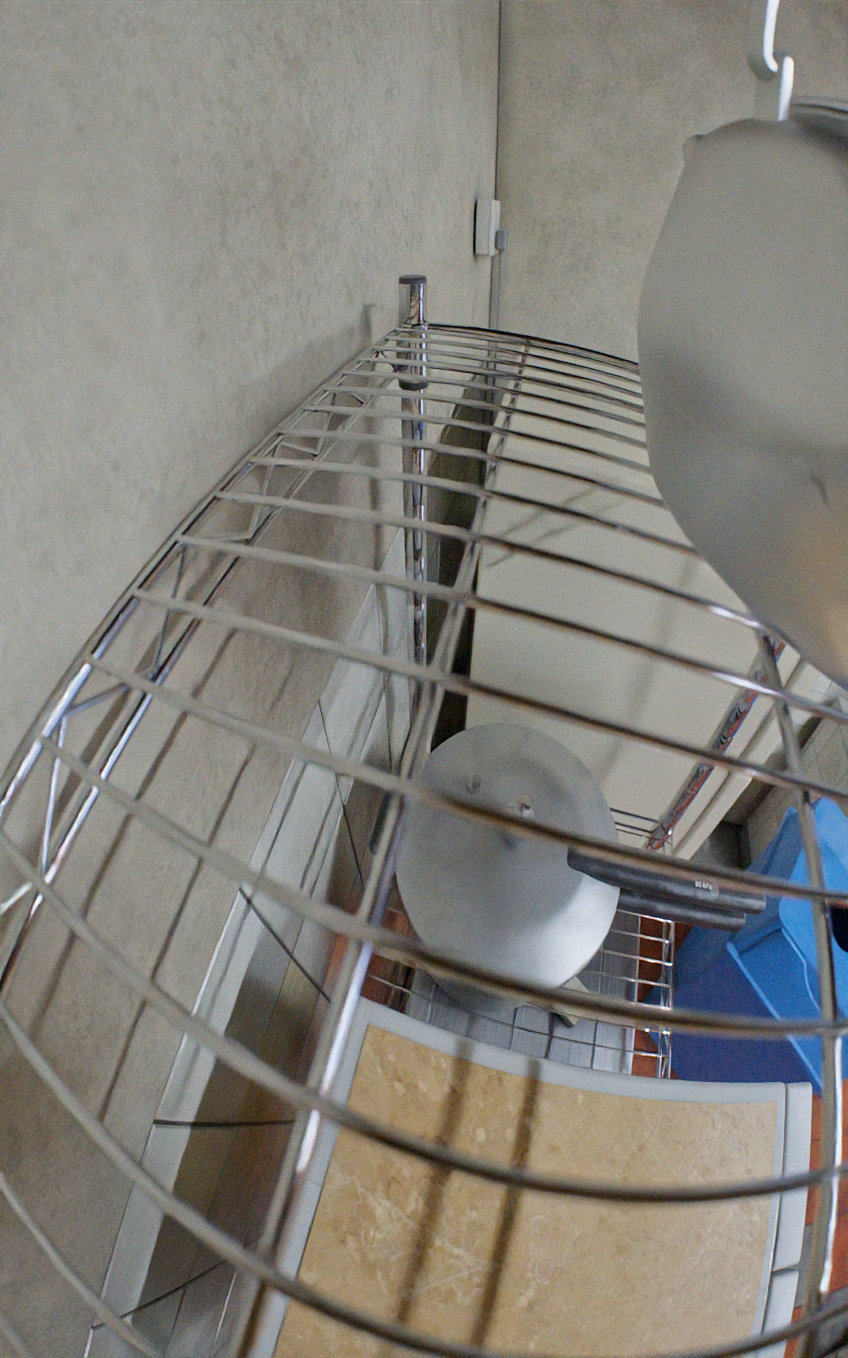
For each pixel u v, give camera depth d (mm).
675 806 550
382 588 514
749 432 83
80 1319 92
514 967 346
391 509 501
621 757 746
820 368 60
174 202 125
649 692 640
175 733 208
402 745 771
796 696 98
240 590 247
